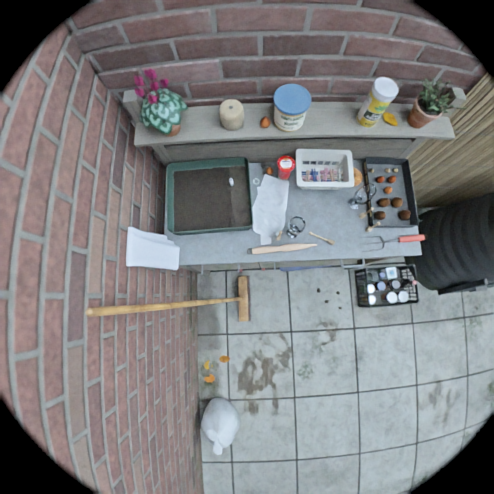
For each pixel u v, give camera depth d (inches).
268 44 24.01
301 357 69.82
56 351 19.35
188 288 63.91
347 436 65.39
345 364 69.25
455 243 55.75
